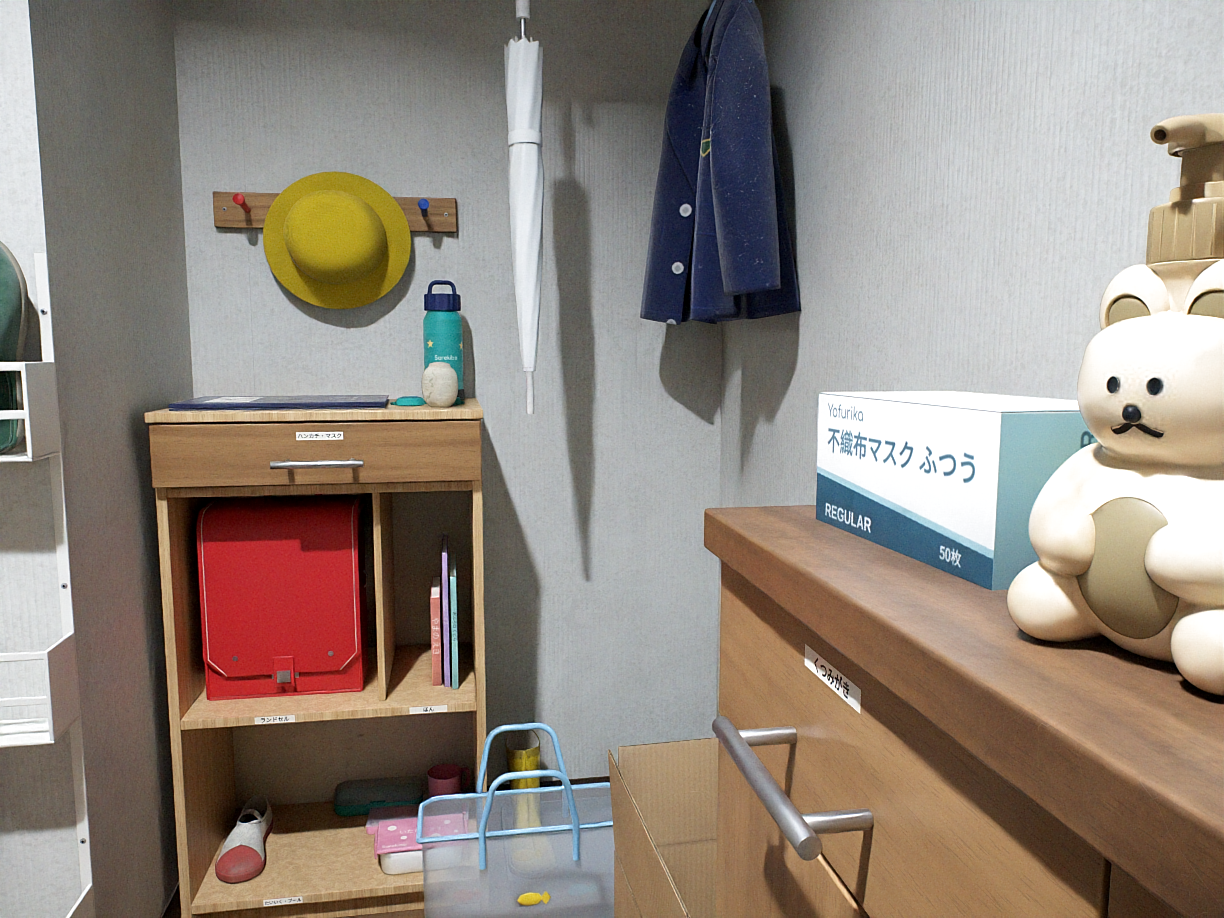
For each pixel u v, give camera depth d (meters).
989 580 0.434
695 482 1.895
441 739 1.856
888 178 1.149
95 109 1.257
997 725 0.306
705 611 1.933
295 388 1.736
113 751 1.275
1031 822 0.308
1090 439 0.435
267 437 1.399
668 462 1.880
